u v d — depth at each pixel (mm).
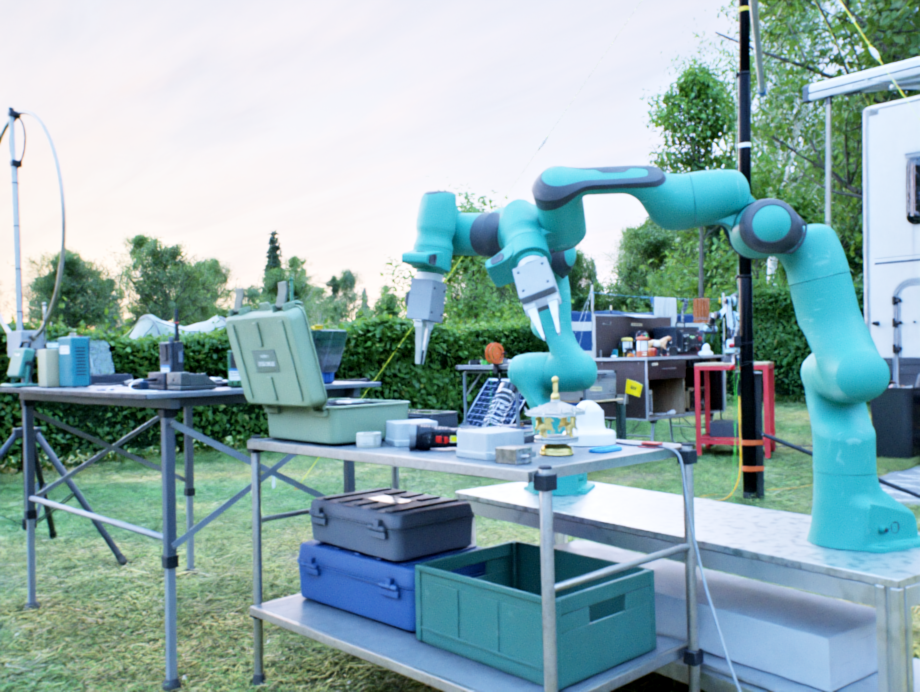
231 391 2144
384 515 1886
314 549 2067
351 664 2214
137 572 3227
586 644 1559
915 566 1524
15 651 2355
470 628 1661
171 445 2084
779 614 1763
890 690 1462
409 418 2190
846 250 44292
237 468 6046
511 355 9322
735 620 1772
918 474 5260
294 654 2285
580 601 1549
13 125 3434
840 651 1640
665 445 1753
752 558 1652
